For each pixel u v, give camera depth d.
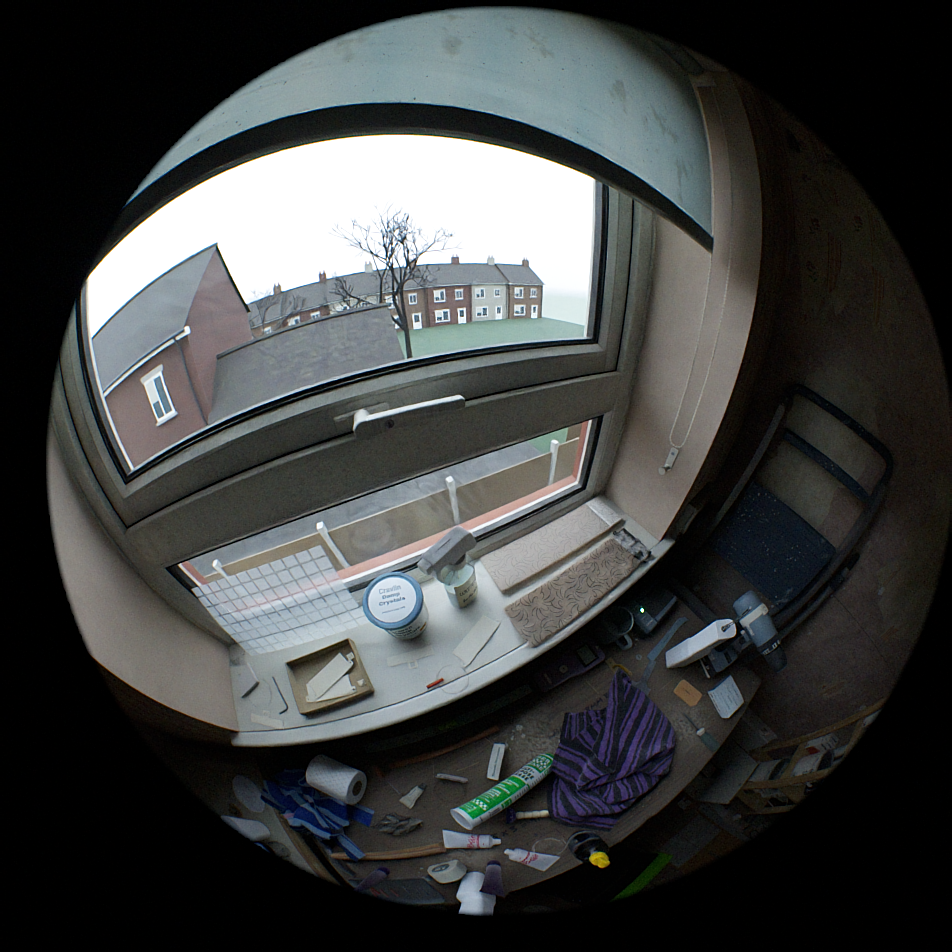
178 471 0.166
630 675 0.422
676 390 0.423
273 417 0.229
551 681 0.455
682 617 0.561
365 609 0.350
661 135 0.105
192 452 0.177
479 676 0.344
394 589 0.386
